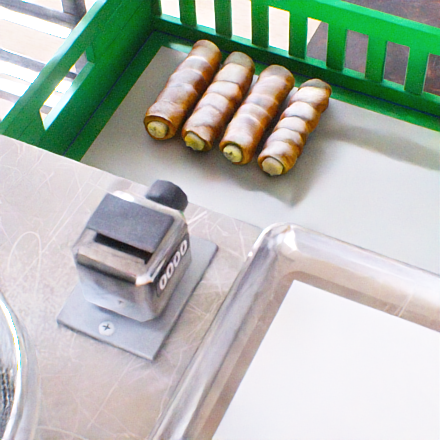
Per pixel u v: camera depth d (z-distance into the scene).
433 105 1.188
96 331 0.546
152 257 0.517
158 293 0.526
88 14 1.149
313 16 1.166
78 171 0.617
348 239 1.100
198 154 1.179
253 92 1.180
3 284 0.571
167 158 1.177
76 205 0.602
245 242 0.581
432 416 0.508
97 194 0.606
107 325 0.545
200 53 1.217
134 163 1.175
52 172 0.618
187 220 0.592
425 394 0.515
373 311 0.545
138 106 1.227
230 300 0.537
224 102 1.172
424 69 1.156
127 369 0.536
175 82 1.190
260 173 1.159
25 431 0.432
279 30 1.901
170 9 1.947
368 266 0.552
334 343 0.535
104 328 0.544
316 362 0.529
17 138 1.079
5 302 0.453
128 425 0.517
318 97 1.170
